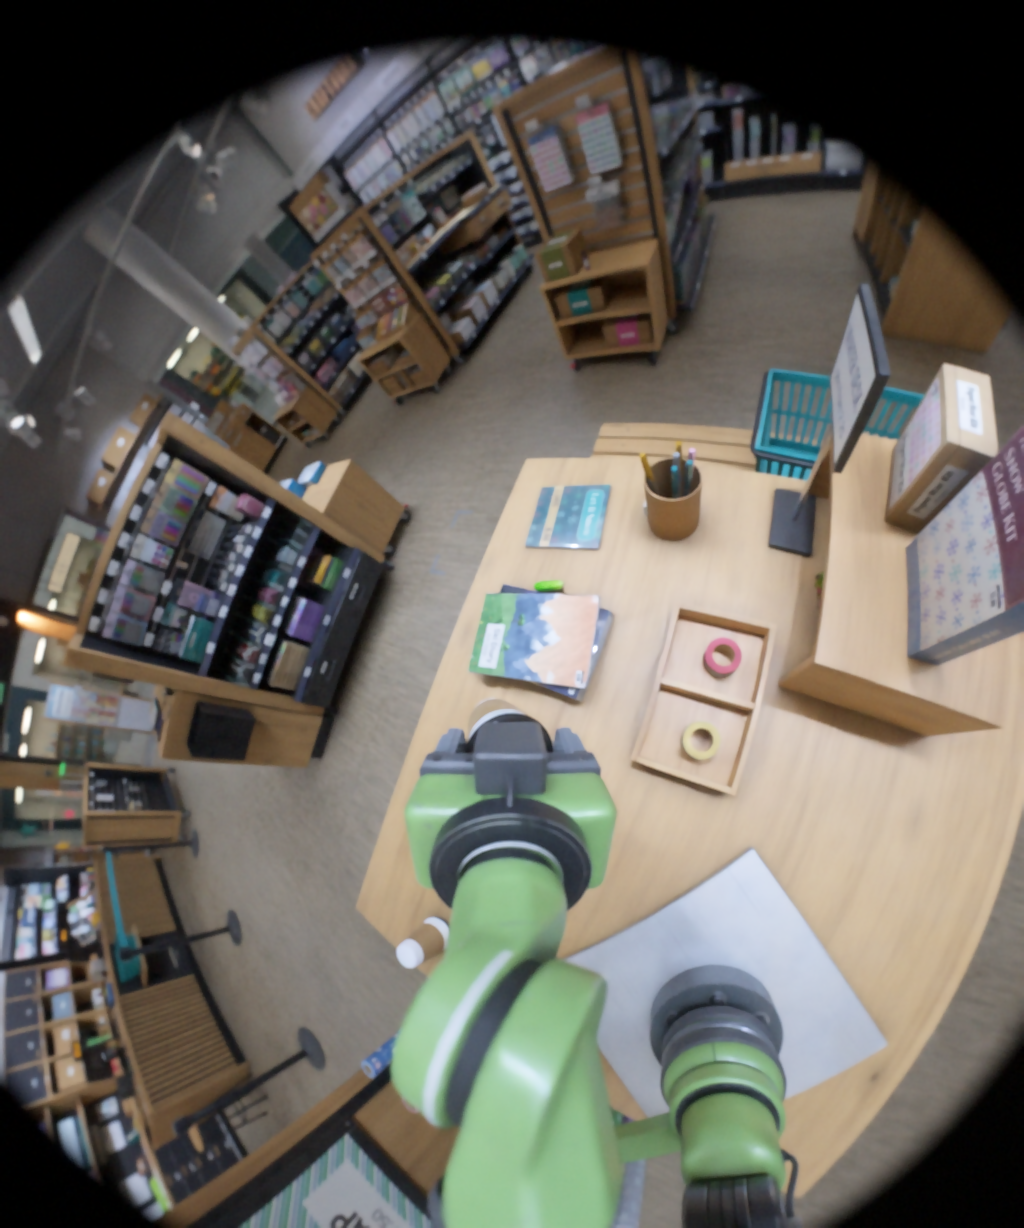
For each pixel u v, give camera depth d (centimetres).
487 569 67.2
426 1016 5.8
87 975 243.0
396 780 161.1
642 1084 32.2
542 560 61.6
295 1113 147.3
